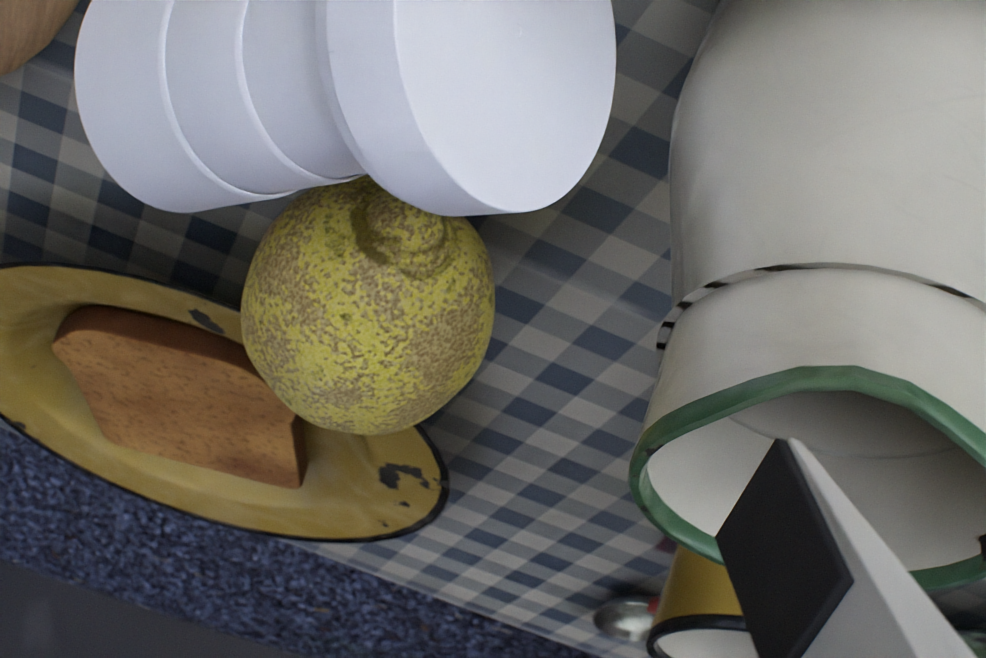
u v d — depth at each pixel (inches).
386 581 121.41
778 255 10.22
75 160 18.09
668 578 18.66
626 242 16.80
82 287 19.49
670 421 10.01
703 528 11.71
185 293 18.79
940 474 11.69
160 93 12.07
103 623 3.46
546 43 11.56
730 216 10.71
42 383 23.58
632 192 15.92
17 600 3.38
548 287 18.05
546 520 24.62
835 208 10.15
